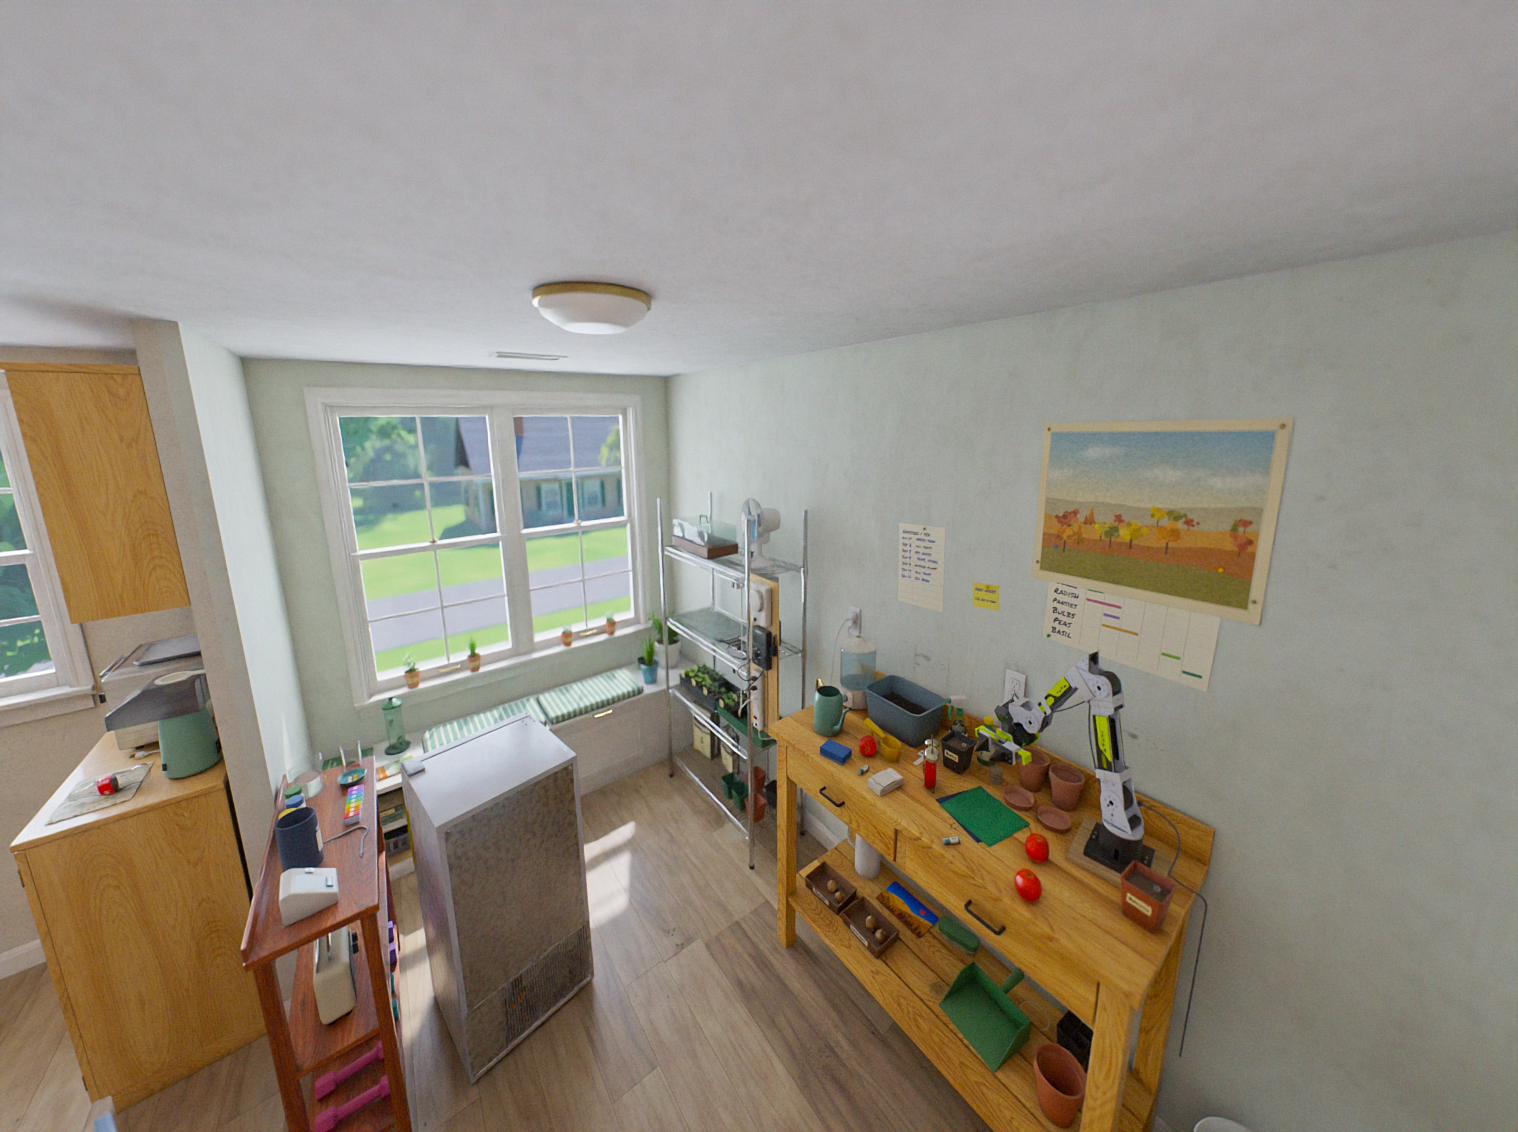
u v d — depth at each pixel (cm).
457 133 58.2
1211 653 136.4
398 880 259.4
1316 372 115.8
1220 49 46.7
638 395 350.1
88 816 161.1
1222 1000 143.3
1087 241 97.0
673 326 175.1
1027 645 176.1
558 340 200.1
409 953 223.3
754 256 102.8
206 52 45.2
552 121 56.2
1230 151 64.8
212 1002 182.9
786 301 141.4
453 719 309.0
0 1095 177.4
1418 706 109.6
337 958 153.3
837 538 243.7
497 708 307.8
